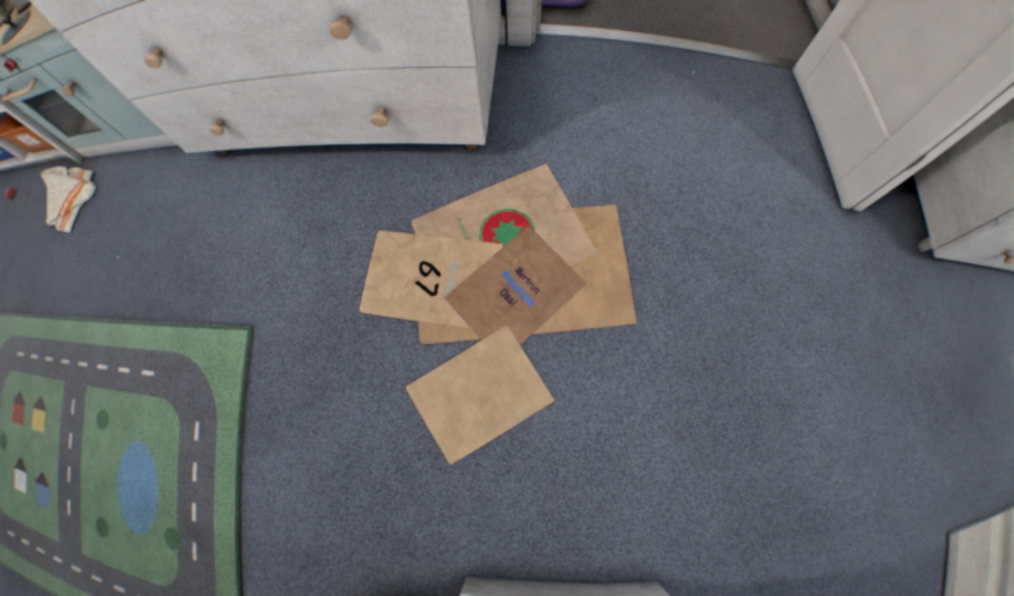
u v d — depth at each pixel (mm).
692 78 1039
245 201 944
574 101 1011
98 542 704
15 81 616
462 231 914
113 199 958
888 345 846
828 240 916
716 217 928
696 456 792
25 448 752
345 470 785
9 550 662
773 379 830
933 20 546
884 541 722
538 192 940
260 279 890
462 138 852
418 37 594
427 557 742
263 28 553
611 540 751
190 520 738
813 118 999
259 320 865
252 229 923
